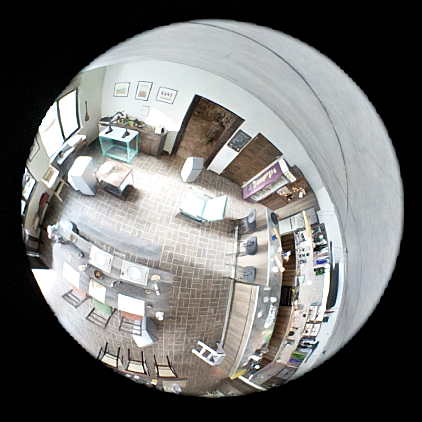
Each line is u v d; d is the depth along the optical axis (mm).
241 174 3771
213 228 2998
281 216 4299
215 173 3871
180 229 2546
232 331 1631
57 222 739
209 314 1924
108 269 953
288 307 2308
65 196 1045
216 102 1735
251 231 3012
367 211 133
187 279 2138
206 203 2800
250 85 655
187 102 1750
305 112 298
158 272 1350
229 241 3083
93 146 1806
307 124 436
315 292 2034
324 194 3118
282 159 2733
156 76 969
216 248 2804
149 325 1021
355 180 193
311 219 3050
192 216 2414
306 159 2500
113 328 628
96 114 1158
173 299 1779
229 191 3882
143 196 2366
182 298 1878
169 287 1323
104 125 1524
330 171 676
